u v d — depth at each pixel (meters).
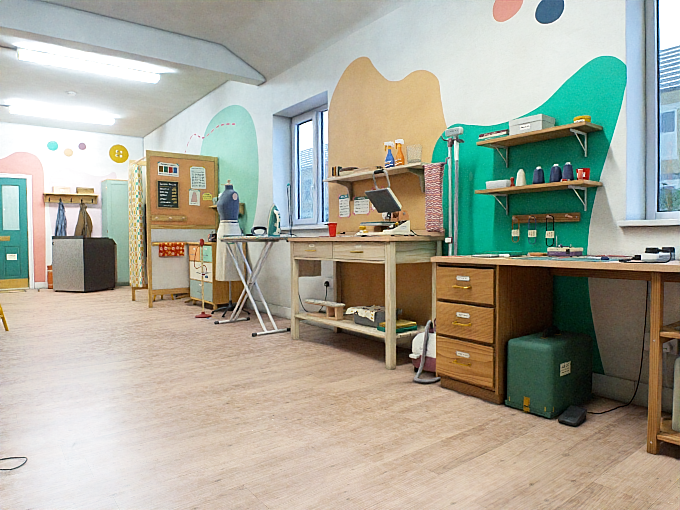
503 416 2.261
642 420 2.175
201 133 7.057
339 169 4.172
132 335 4.270
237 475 1.711
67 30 4.182
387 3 3.735
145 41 4.600
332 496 1.566
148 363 3.290
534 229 2.826
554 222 2.724
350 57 4.181
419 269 3.587
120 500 1.538
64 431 2.101
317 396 2.583
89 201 9.028
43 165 8.558
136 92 6.681
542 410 2.233
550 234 2.690
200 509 1.490
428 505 1.506
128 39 4.503
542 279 2.636
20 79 6.028
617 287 2.455
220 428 2.145
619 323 2.451
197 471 1.740
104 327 4.670
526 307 2.542
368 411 2.350
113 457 1.850
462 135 3.232
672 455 1.814
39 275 8.558
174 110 7.650
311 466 1.779
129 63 5.575
